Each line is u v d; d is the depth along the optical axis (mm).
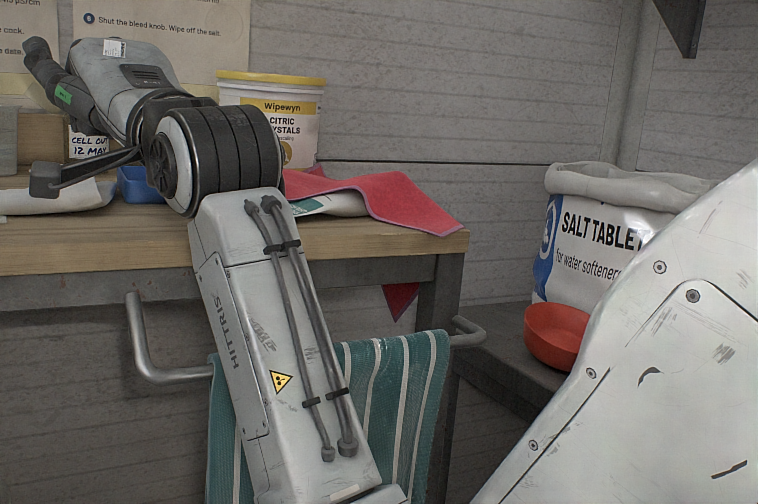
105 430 951
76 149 764
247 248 425
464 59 1068
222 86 805
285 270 433
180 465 1015
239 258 420
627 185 931
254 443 429
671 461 227
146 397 966
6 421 888
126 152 507
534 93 1146
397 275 635
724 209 203
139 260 516
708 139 1104
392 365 577
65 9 806
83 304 513
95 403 935
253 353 410
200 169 428
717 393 208
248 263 422
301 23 938
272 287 425
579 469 255
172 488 1018
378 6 982
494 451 1307
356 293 1082
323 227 610
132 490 990
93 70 554
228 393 516
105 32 829
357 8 969
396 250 619
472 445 1277
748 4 1037
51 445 922
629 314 227
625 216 950
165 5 852
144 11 843
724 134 1080
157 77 565
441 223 655
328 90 979
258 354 408
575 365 253
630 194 928
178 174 434
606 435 244
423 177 1086
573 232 1022
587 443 251
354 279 615
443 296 660
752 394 201
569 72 1168
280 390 405
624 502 243
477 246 1169
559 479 262
